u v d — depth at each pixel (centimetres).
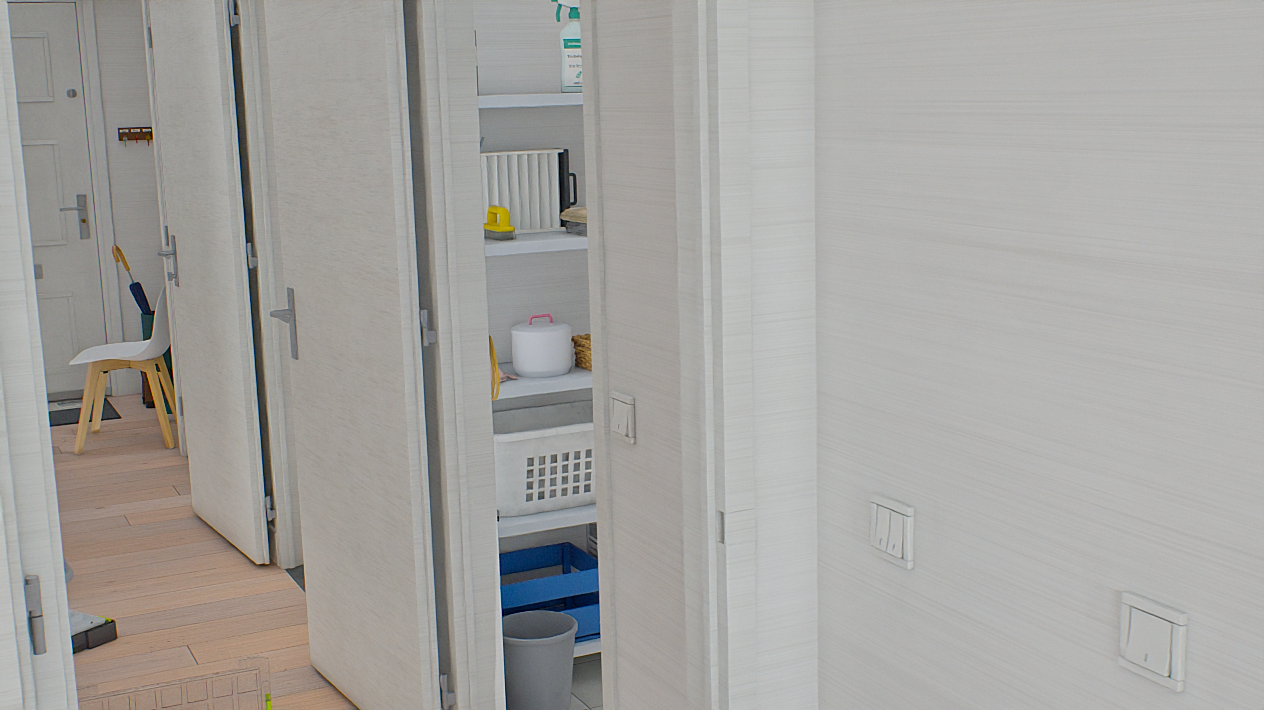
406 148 334.5
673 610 249.7
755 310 197.0
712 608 203.0
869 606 197.1
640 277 247.7
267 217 500.2
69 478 654.9
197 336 554.6
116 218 819.4
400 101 333.2
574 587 406.5
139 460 683.8
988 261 168.3
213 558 536.6
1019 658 170.8
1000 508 171.0
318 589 416.1
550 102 379.7
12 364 156.1
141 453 697.1
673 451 243.6
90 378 698.3
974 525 175.5
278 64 392.8
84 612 484.1
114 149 813.6
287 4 381.4
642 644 262.2
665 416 244.8
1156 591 150.5
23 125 791.4
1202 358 142.0
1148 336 147.8
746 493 199.5
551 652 376.5
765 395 199.7
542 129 415.5
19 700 154.3
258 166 497.5
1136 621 152.3
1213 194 138.7
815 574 207.8
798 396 202.1
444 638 364.9
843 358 196.5
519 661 376.6
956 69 169.8
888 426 189.0
